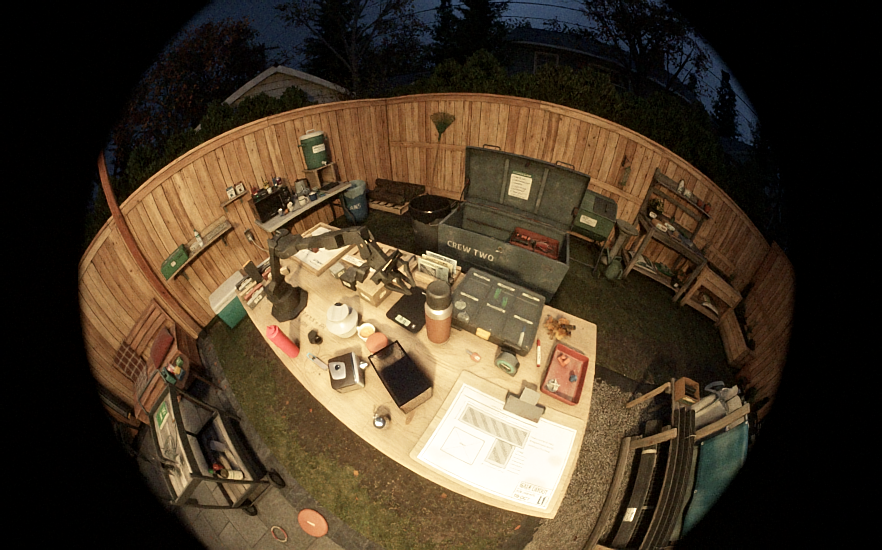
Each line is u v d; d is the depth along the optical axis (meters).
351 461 0.938
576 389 0.559
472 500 0.775
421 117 2.768
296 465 0.826
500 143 2.530
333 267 0.960
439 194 3.613
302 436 1.000
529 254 1.602
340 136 2.441
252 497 0.498
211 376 1.124
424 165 3.370
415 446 0.467
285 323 0.756
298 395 1.224
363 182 2.842
